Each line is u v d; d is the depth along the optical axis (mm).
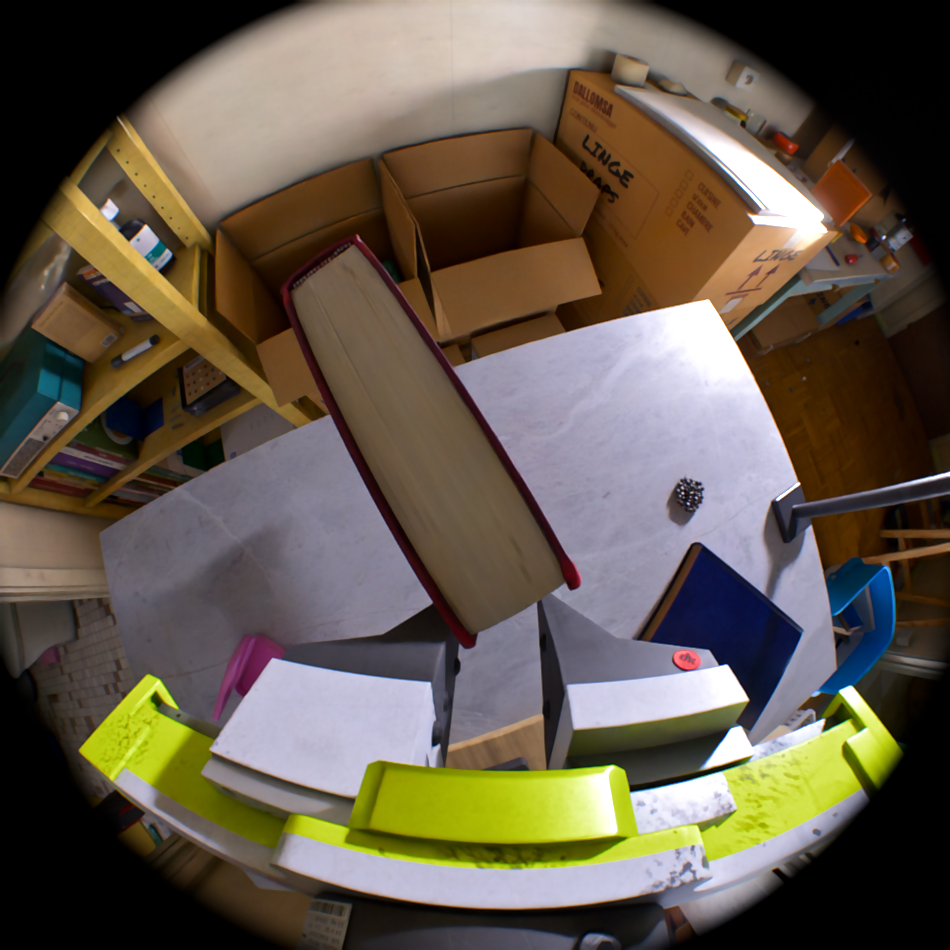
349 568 338
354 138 492
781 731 479
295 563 337
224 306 502
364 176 578
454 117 516
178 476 877
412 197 706
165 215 391
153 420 705
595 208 654
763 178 344
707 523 352
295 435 361
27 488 449
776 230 350
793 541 349
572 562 92
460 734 309
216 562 334
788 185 350
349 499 350
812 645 323
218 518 343
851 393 1301
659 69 413
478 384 374
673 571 342
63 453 477
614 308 795
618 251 670
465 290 653
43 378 316
